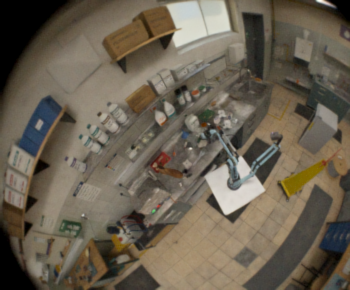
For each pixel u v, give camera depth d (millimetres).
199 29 942
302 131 2093
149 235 1553
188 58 1059
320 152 1777
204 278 1418
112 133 901
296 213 1517
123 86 811
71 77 424
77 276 904
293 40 1414
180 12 654
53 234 667
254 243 1524
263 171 2001
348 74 846
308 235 1260
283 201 1682
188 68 992
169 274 1547
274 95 2738
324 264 756
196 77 1301
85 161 856
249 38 1656
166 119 1211
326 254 915
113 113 759
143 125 1196
